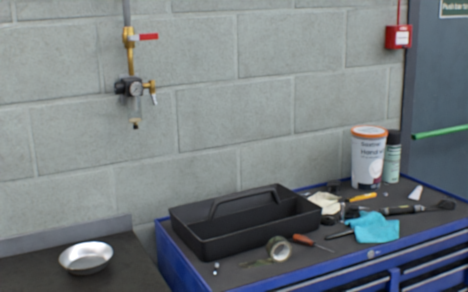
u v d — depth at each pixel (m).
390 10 1.829
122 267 1.356
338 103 1.830
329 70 1.778
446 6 2.144
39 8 1.316
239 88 1.637
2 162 1.373
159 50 1.489
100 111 1.458
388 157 1.836
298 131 1.783
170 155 1.593
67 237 1.492
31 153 1.403
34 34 1.326
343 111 1.849
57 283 1.282
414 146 2.277
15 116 1.358
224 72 1.600
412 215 1.574
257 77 1.658
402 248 1.450
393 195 1.740
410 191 1.769
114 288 1.255
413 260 1.529
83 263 1.364
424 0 2.087
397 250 1.440
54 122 1.409
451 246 1.578
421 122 2.258
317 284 1.356
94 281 1.289
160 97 1.528
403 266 1.490
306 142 1.811
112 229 1.549
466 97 2.353
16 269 1.355
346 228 1.505
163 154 1.580
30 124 1.383
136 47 1.457
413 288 1.546
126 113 1.494
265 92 1.683
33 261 1.397
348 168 1.930
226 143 1.667
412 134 2.159
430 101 2.251
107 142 1.491
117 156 1.515
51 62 1.364
